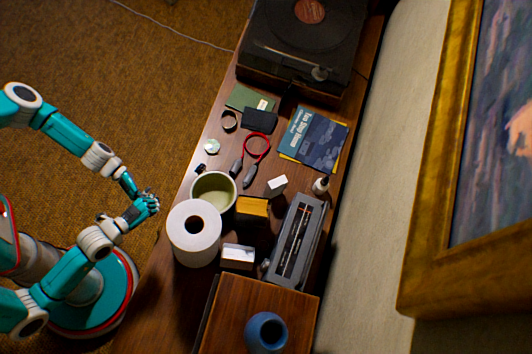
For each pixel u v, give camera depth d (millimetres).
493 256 412
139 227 1961
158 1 2413
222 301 833
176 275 1137
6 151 1993
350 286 931
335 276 1086
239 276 854
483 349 424
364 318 782
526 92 472
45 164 1999
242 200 1094
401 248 717
